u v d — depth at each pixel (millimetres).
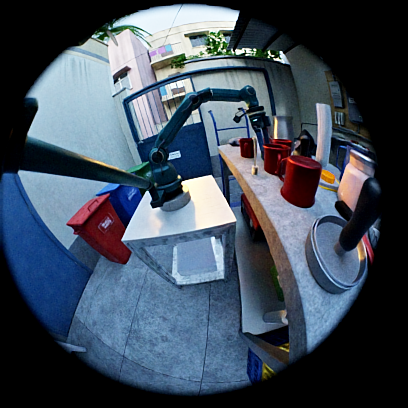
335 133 491
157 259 1005
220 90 253
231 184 1844
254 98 232
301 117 1094
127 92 1331
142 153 2004
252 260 617
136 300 658
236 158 449
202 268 622
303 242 99
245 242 750
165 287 751
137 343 326
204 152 1912
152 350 291
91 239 728
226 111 1476
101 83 942
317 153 232
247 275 548
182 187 474
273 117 395
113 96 1313
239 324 394
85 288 706
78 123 824
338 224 69
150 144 1908
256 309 356
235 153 523
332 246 58
